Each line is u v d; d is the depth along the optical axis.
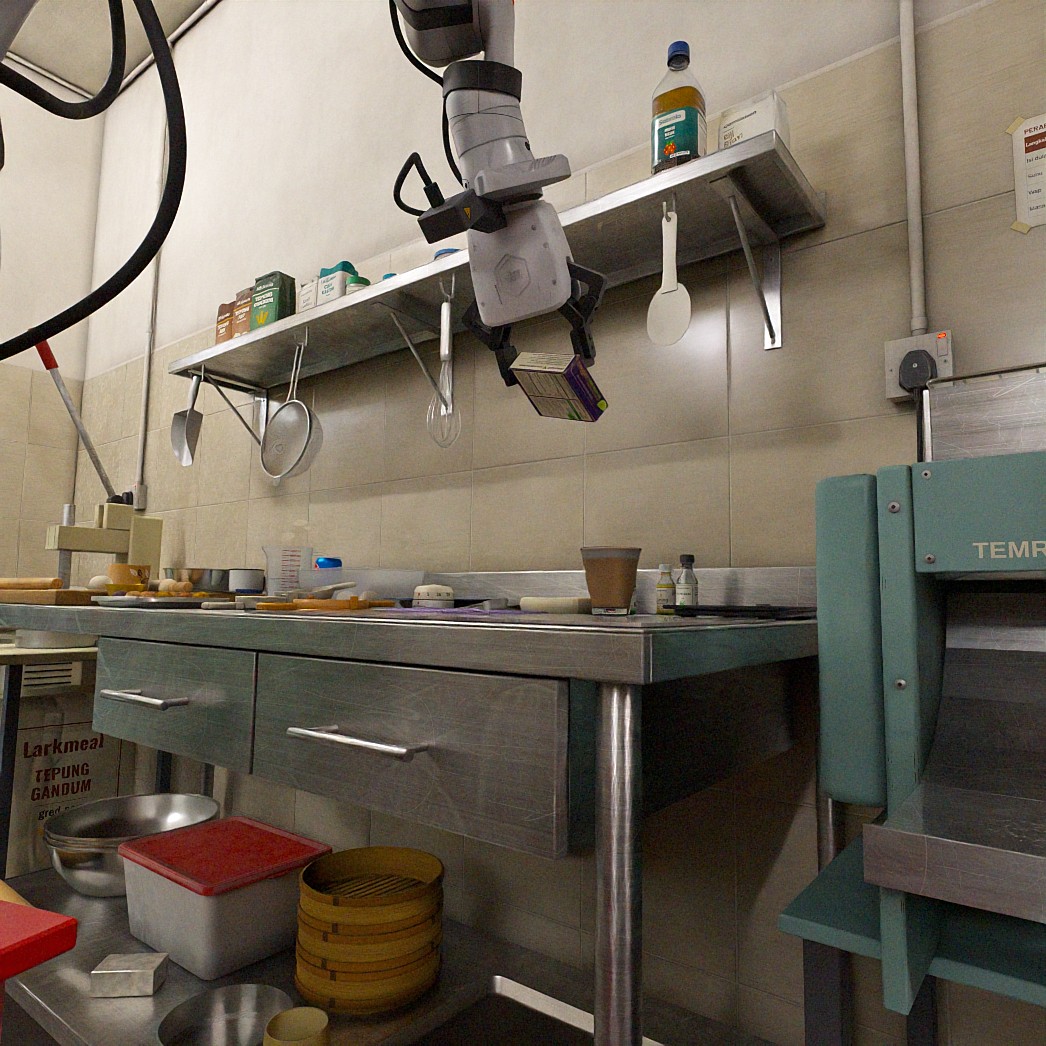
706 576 1.217
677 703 0.742
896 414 1.091
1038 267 0.996
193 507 2.357
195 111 2.607
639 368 1.371
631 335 1.389
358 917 1.140
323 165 2.083
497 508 1.557
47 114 2.951
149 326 2.631
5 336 2.796
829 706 0.698
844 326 1.147
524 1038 1.028
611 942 0.549
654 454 1.336
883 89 1.143
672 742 0.729
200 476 2.344
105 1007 1.138
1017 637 0.716
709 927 1.195
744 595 1.174
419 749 0.639
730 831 1.188
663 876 1.252
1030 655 0.701
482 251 0.715
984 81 1.057
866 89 1.159
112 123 3.070
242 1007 1.115
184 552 2.364
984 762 0.614
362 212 1.951
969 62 1.071
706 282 1.302
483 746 0.609
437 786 0.637
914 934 0.472
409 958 1.160
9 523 2.771
